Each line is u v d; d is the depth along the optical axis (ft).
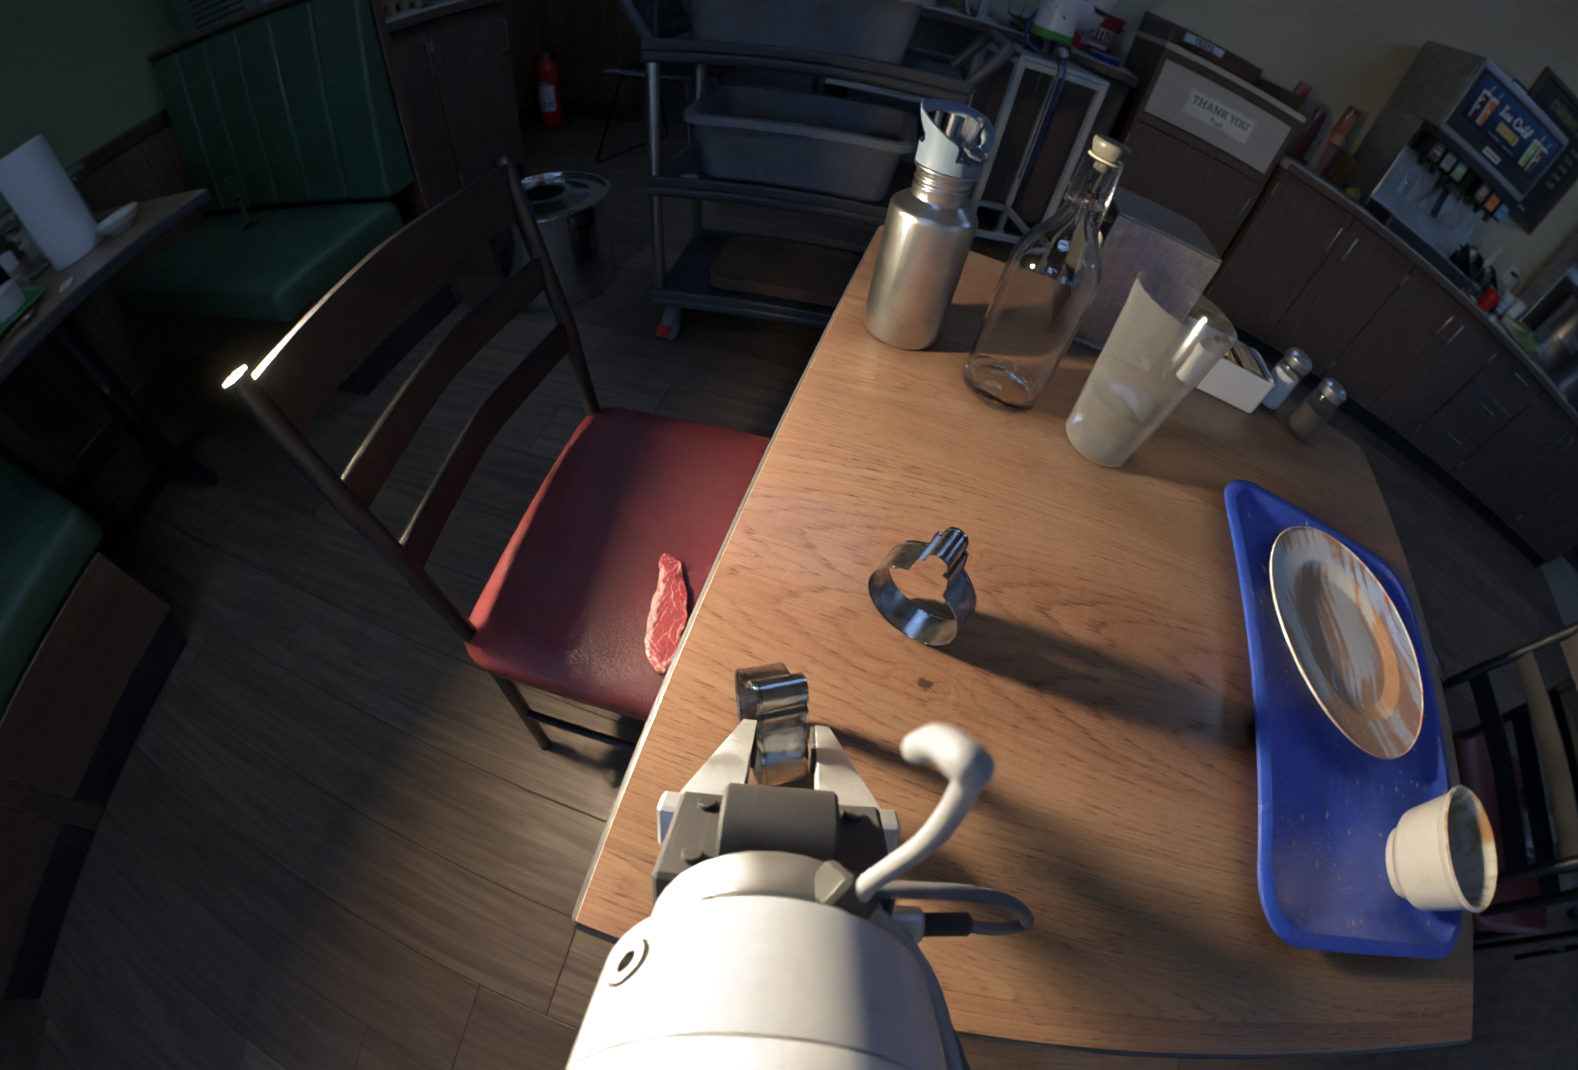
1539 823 1.593
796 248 5.026
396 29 3.245
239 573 3.413
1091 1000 0.830
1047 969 0.853
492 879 2.855
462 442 1.654
